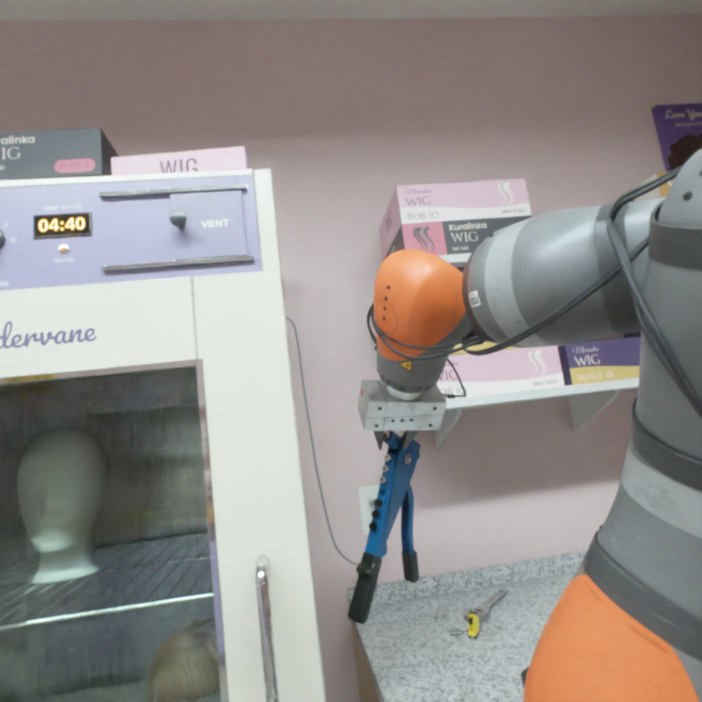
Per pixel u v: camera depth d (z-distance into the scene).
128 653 1.100
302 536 0.622
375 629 1.058
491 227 1.128
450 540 1.264
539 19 1.587
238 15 1.448
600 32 1.605
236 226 0.717
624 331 0.430
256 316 0.665
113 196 0.705
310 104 1.440
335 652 1.186
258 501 0.623
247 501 0.622
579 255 0.404
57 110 1.348
